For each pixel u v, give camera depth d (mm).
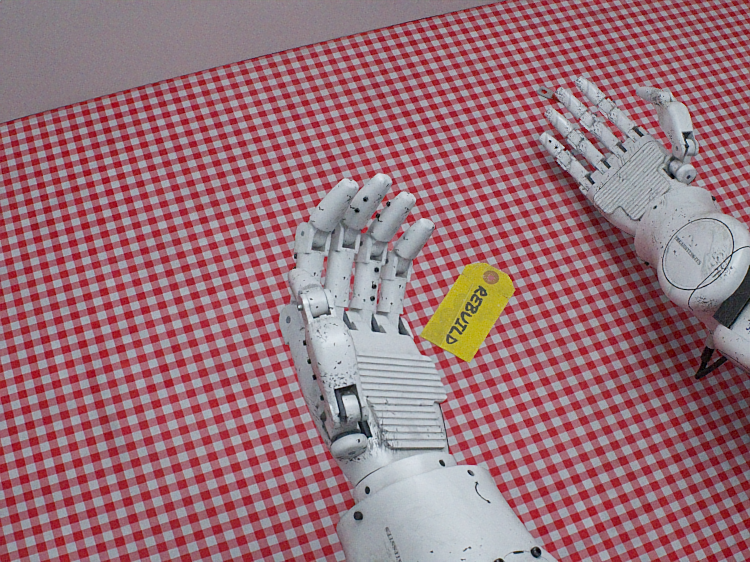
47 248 893
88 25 908
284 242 913
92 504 775
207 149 962
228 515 779
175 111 984
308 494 793
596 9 1102
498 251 924
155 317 865
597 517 798
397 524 467
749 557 787
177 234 910
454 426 832
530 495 804
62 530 762
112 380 831
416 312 885
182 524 772
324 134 981
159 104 988
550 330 885
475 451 821
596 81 1044
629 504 805
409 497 469
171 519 774
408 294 894
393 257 573
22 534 757
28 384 823
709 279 736
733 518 804
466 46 1056
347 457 494
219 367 845
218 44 992
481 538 452
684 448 834
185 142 965
